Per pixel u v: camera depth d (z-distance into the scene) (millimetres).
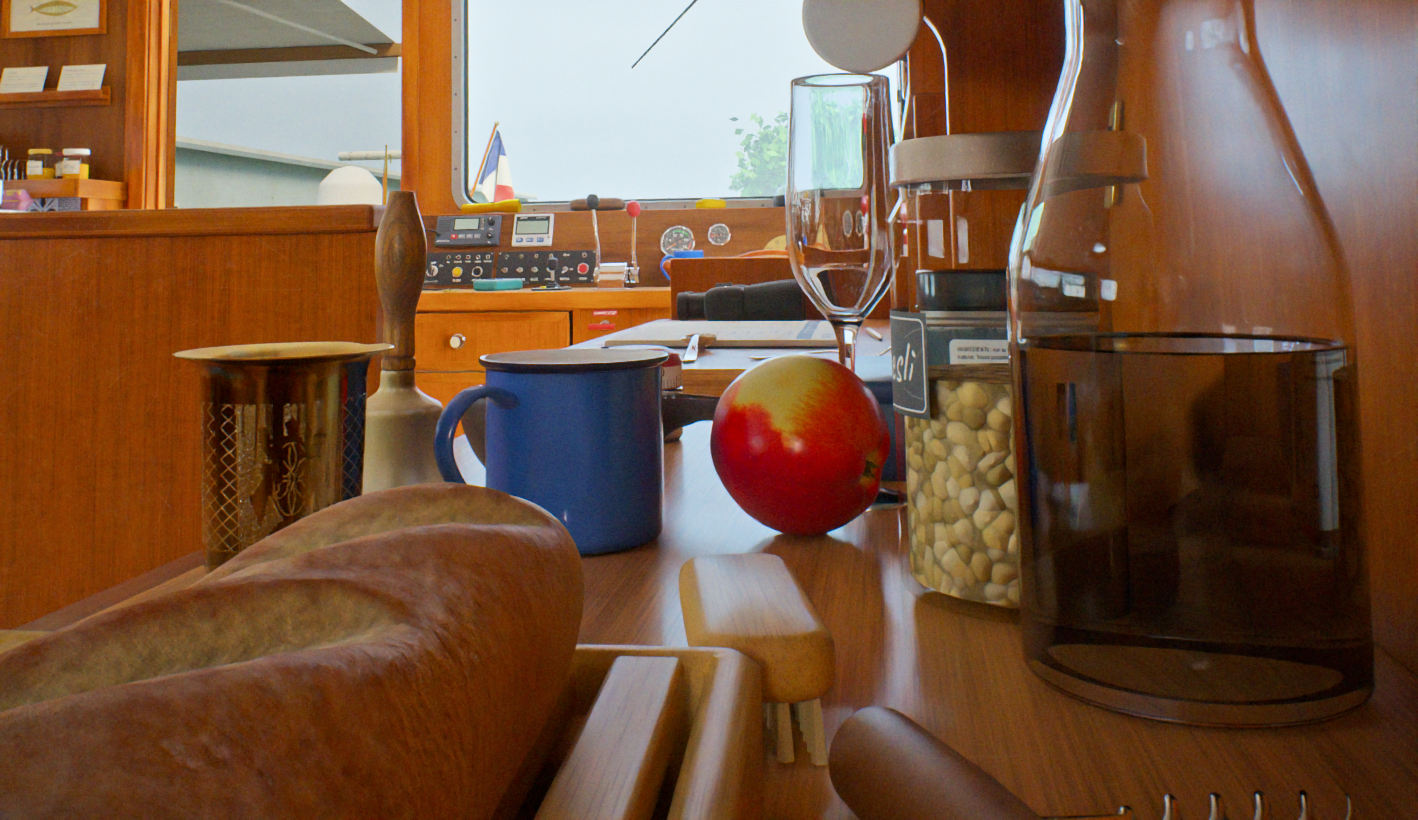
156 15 3995
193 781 112
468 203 3733
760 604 340
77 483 1155
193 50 6270
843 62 837
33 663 134
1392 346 376
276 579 167
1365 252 396
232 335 1141
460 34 3784
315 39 6066
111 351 1160
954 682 370
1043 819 230
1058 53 918
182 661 146
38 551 1155
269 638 158
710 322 1760
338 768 132
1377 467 390
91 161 3958
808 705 320
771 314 1833
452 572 197
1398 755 311
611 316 3096
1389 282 377
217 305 1146
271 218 1132
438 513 240
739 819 209
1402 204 366
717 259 2050
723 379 1160
